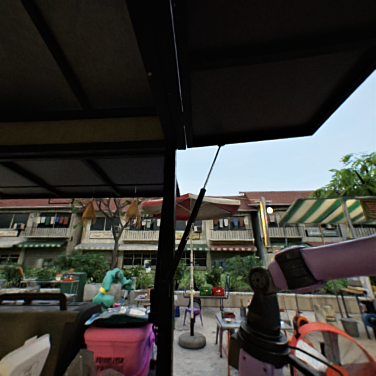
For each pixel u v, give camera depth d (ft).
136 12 1.313
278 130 2.802
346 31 1.608
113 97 3.174
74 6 2.271
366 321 9.086
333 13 1.481
